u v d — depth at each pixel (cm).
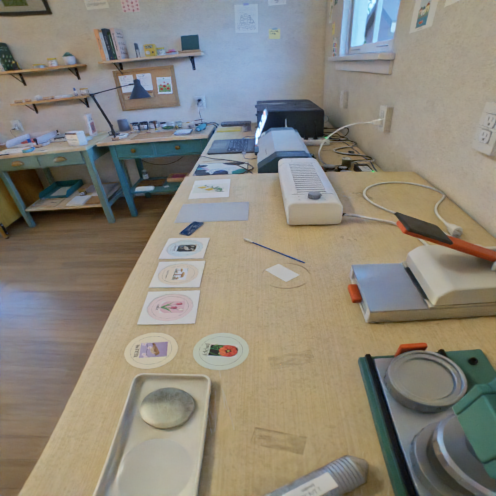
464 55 67.6
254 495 26.5
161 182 263.8
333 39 184.8
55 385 124.2
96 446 30.8
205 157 152.8
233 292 52.7
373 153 139.8
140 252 213.3
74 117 247.8
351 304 48.8
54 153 210.5
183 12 196.8
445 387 31.3
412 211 74.9
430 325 43.8
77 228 249.1
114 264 202.3
